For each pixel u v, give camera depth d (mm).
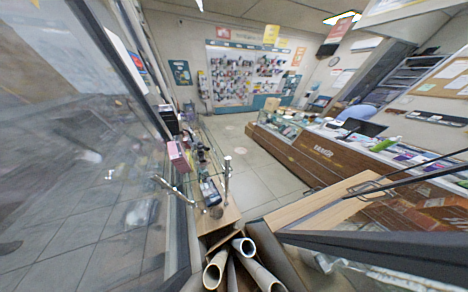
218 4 1975
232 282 498
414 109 1397
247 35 2734
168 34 2298
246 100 4201
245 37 2752
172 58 2604
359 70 2342
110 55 551
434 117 1294
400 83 2652
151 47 1938
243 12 2207
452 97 1174
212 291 638
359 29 1644
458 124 1180
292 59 3585
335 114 2922
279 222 491
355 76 2420
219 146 2248
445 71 1168
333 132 1132
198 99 3570
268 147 1998
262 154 2054
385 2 1355
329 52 3520
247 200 1295
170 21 2177
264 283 365
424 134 1387
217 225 747
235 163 1829
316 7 1985
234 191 1391
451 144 1258
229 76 3211
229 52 2868
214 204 867
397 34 1896
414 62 2424
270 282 347
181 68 2805
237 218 786
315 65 4044
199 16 2244
